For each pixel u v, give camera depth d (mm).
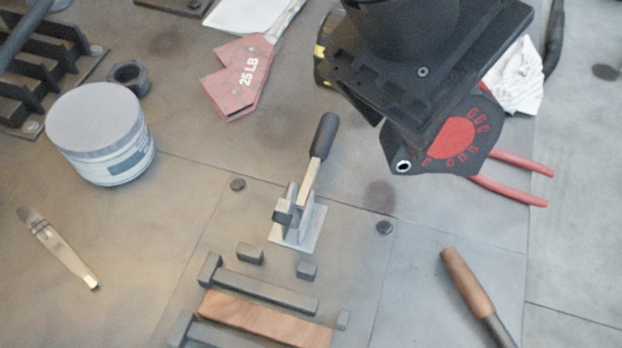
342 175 514
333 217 476
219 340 393
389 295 439
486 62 258
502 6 247
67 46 584
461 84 253
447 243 470
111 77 556
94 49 604
